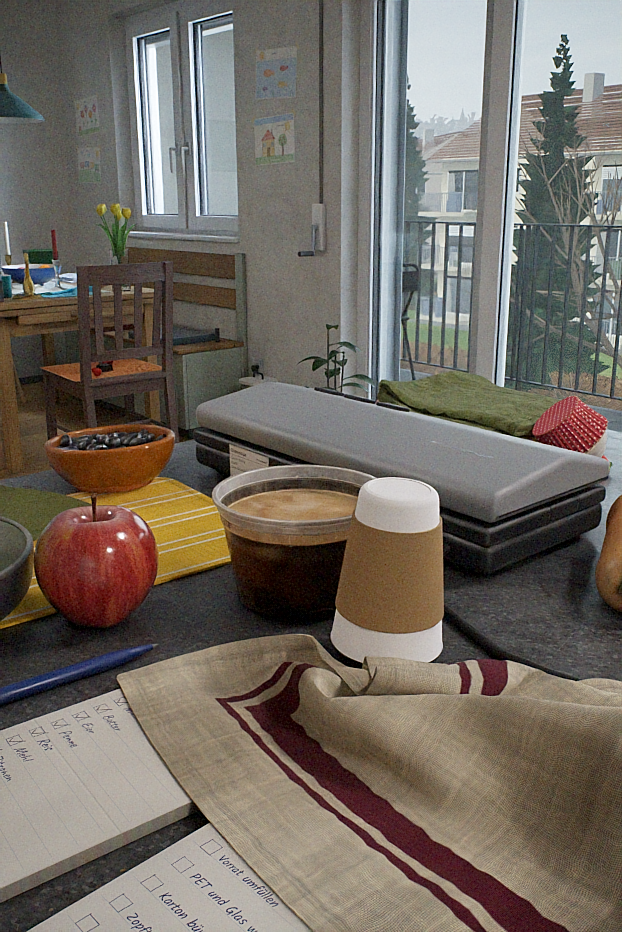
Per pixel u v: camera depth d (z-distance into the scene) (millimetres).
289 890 334
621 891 335
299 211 3998
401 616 474
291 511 593
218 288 4555
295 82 3850
